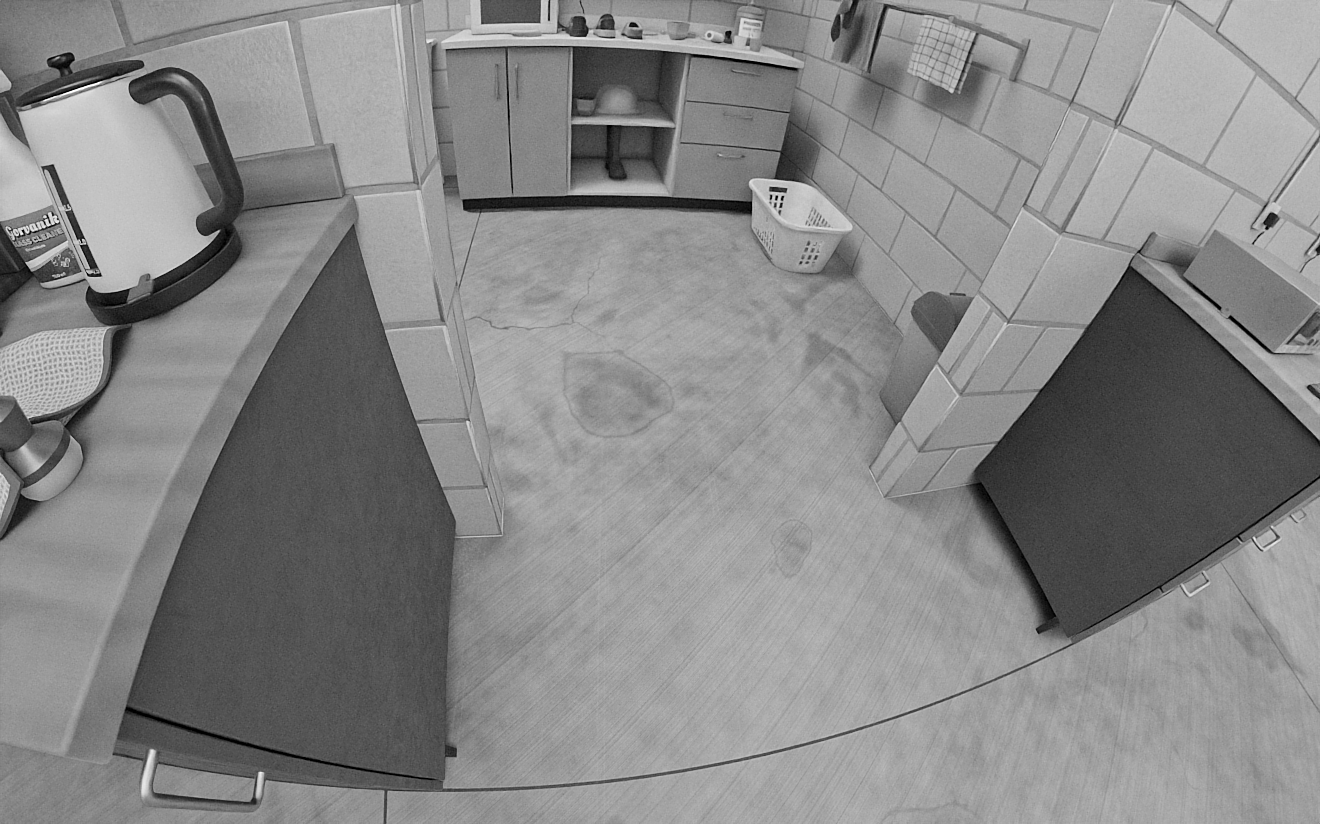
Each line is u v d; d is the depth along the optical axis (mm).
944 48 1346
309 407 458
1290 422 497
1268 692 847
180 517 243
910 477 1311
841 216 2188
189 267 363
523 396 1545
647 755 864
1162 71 499
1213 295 665
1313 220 761
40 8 269
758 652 1039
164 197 319
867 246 2196
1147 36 476
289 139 474
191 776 657
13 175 281
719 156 2399
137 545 204
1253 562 1208
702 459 1431
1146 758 784
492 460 1133
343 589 494
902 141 1830
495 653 987
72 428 248
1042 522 1091
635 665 1001
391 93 468
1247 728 784
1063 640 1047
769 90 2160
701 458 1434
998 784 798
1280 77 480
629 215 2539
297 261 420
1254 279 576
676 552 1212
